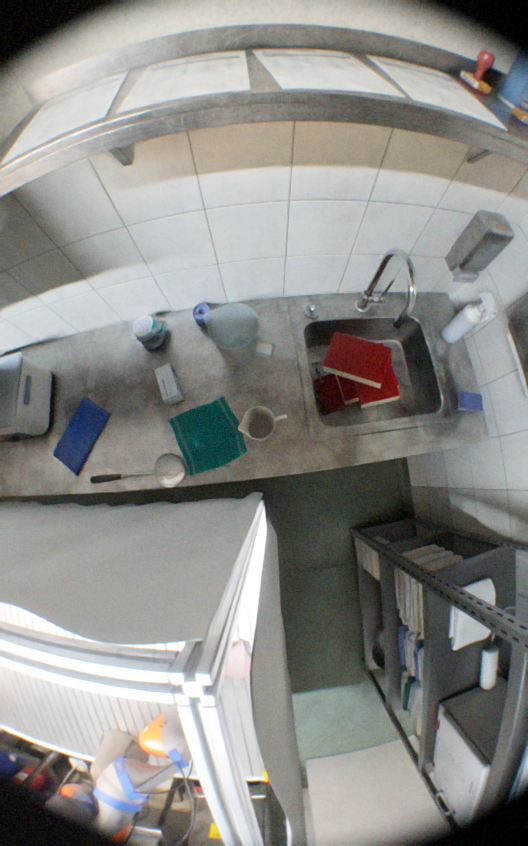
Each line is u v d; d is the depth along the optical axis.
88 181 0.407
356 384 0.905
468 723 0.504
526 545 0.724
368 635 1.455
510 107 0.225
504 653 0.681
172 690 0.094
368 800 0.862
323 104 0.199
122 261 0.665
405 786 0.898
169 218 0.564
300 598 1.598
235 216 0.595
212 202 0.543
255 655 0.121
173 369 0.885
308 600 1.595
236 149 0.419
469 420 0.888
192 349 0.928
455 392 0.907
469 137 0.215
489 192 0.496
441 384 0.909
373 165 0.468
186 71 0.203
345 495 1.724
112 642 0.096
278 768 0.098
